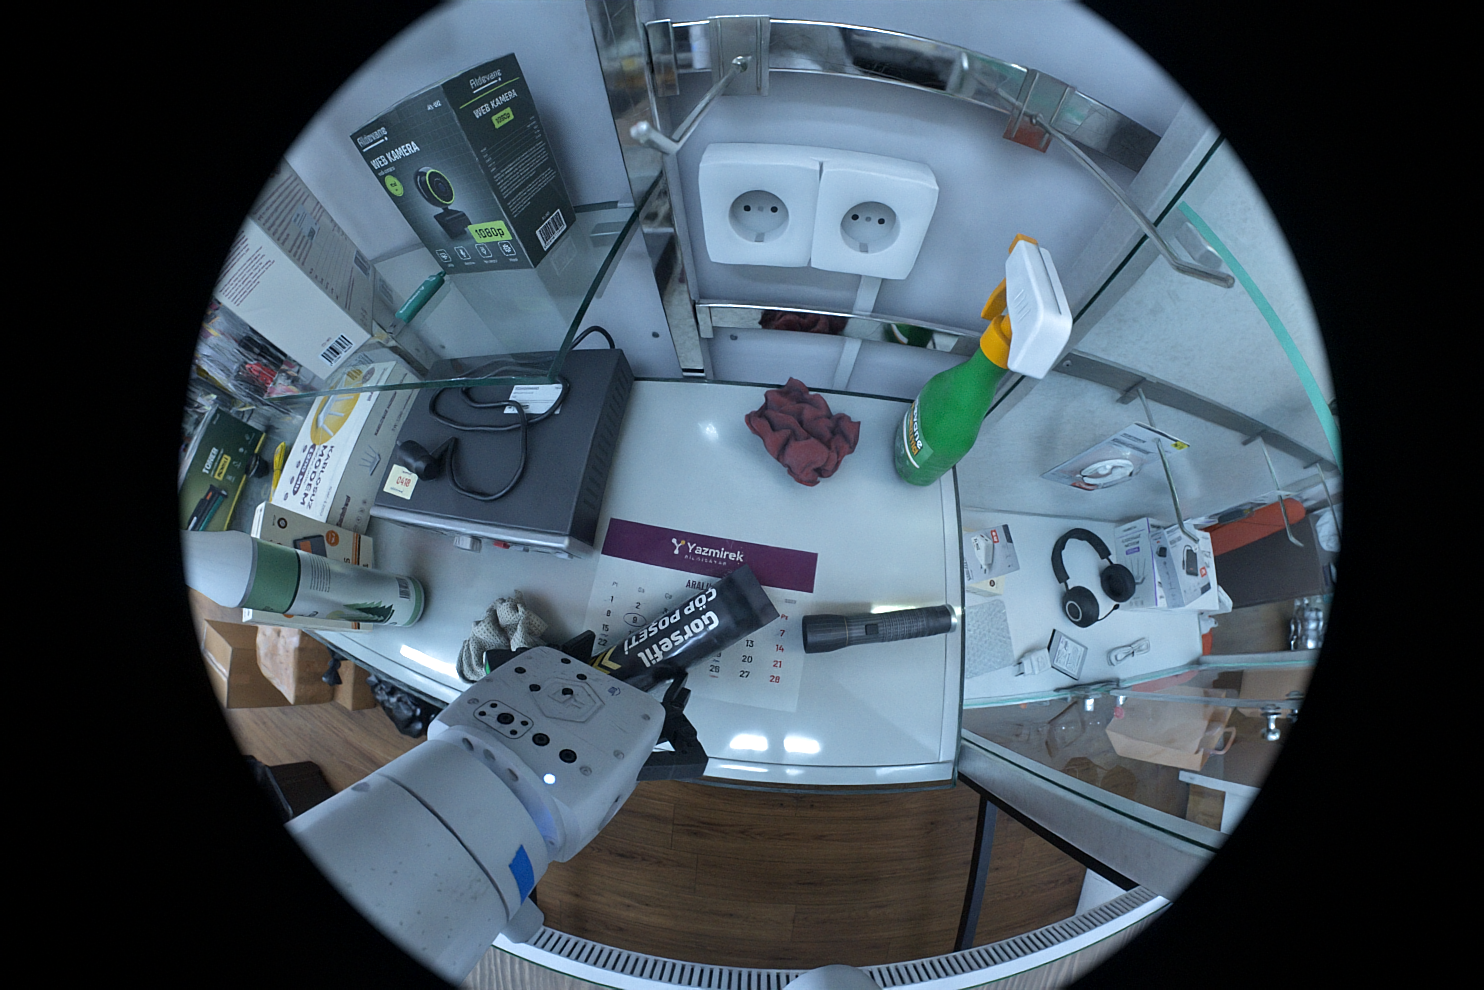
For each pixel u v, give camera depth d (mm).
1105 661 518
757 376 441
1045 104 111
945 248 243
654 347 401
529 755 117
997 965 207
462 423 315
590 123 168
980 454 442
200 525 259
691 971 245
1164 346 204
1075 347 240
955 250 242
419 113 88
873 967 249
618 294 324
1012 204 192
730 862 918
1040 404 322
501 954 207
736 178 181
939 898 828
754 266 288
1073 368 255
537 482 292
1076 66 92
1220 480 378
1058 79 95
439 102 86
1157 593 471
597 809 115
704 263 288
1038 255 163
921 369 390
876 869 896
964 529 569
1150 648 507
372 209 187
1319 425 182
